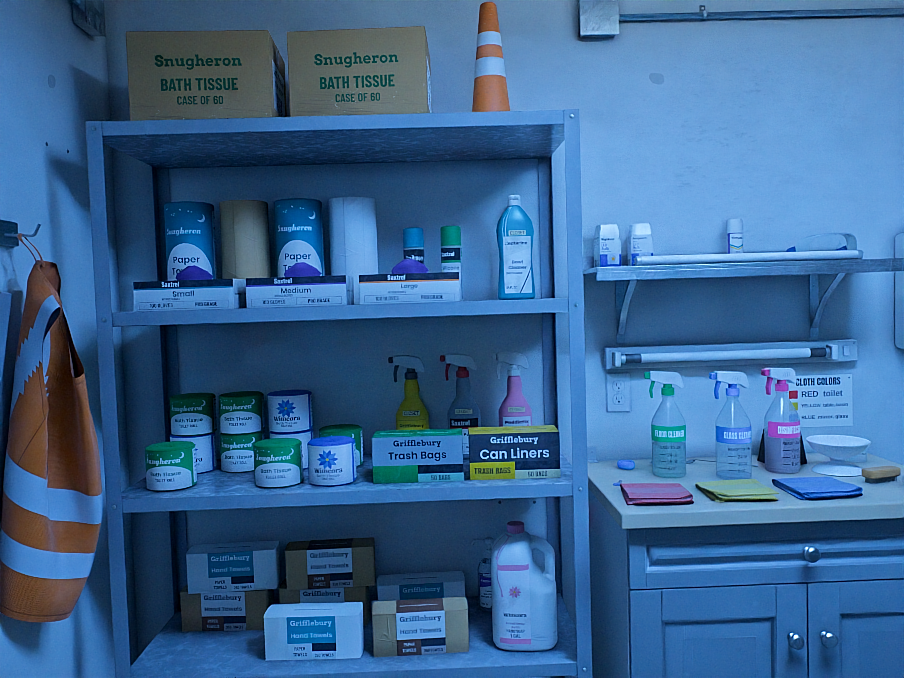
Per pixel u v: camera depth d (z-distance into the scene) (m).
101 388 1.679
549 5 2.083
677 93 2.103
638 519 1.617
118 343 2.071
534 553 2.155
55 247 1.740
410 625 1.797
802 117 2.116
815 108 2.116
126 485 2.094
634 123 2.104
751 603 1.660
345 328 2.110
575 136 1.681
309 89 1.778
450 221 2.104
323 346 2.111
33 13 1.676
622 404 2.135
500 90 1.855
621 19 2.070
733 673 1.667
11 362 1.543
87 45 1.940
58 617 1.535
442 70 2.084
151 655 1.843
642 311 2.130
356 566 1.970
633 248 2.017
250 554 1.963
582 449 1.714
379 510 2.137
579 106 2.098
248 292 1.743
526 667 1.738
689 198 2.118
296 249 1.925
